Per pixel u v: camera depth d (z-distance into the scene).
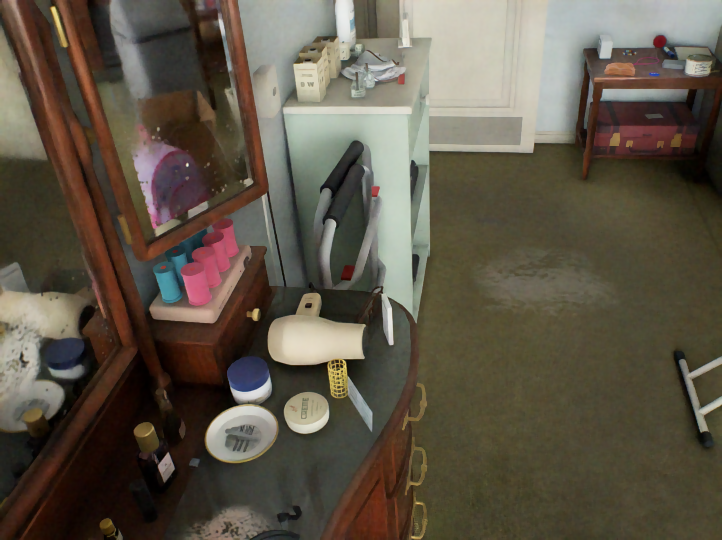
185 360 1.036
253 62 1.539
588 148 3.020
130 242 0.907
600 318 2.284
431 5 3.034
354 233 1.935
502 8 2.986
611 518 1.646
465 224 2.862
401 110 1.671
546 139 3.474
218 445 0.954
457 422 1.941
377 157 1.771
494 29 3.047
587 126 3.288
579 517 1.655
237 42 0.942
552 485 1.739
